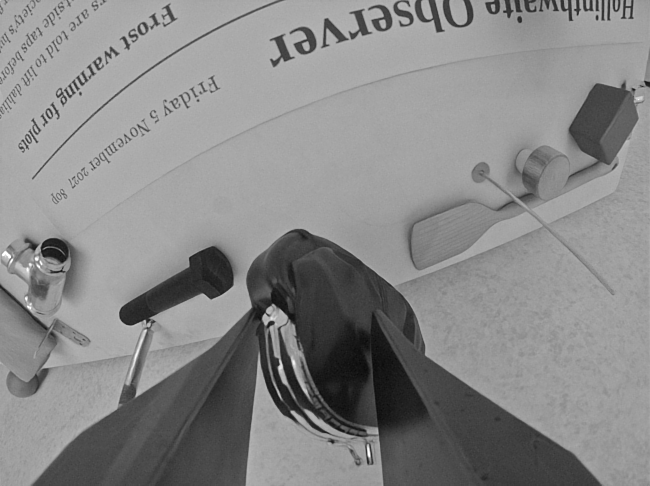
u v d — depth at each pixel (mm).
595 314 138
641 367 93
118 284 169
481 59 110
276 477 134
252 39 95
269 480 133
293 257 87
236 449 56
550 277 179
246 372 71
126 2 69
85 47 75
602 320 132
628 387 91
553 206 184
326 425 63
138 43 83
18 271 113
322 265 87
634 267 142
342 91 116
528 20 93
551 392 118
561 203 183
